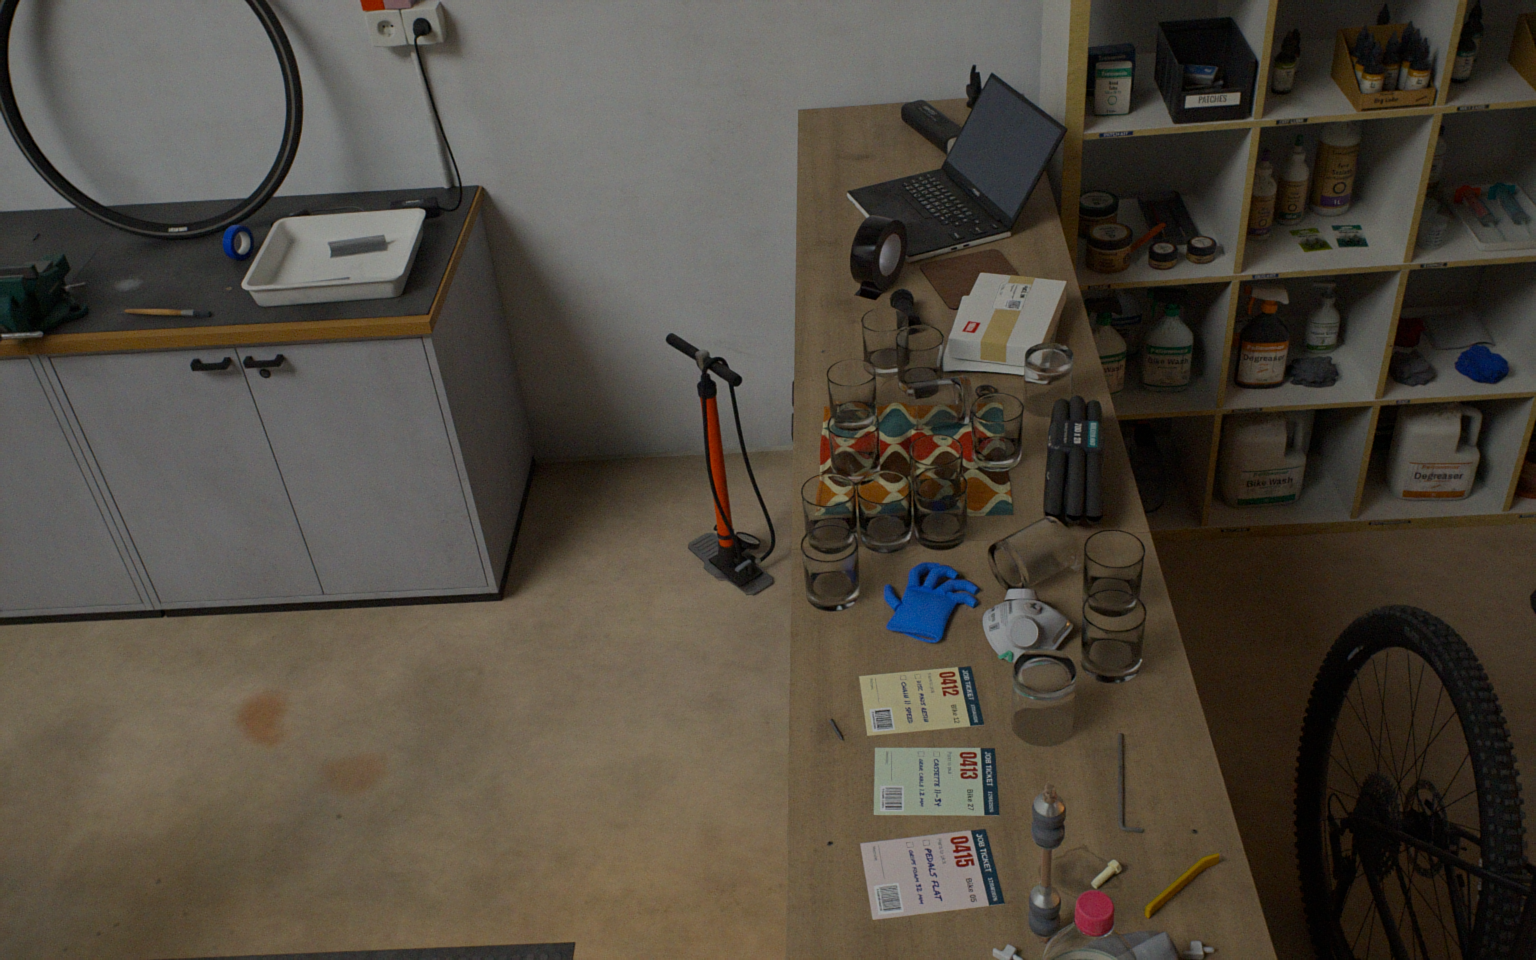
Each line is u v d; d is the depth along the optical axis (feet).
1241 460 11.669
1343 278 11.620
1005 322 8.181
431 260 10.868
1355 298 11.365
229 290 10.724
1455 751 9.970
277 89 11.402
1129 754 5.889
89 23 11.125
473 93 11.386
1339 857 8.201
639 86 11.324
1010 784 5.812
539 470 13.357
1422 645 7.718
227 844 10.161
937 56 11.141
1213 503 12.042
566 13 10.994
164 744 10.972
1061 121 9.899
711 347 12.741
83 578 11.769
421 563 11.617
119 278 10.995
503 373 12.346
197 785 10.619
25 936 9.693
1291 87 9.980
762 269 12.267
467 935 9.403
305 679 11.406
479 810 10.215
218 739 10.967
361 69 11.290
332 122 11.555
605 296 12.452
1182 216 11.137
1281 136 11.493
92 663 11.749
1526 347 11.115
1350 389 11.184
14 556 11.640
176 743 10.970
